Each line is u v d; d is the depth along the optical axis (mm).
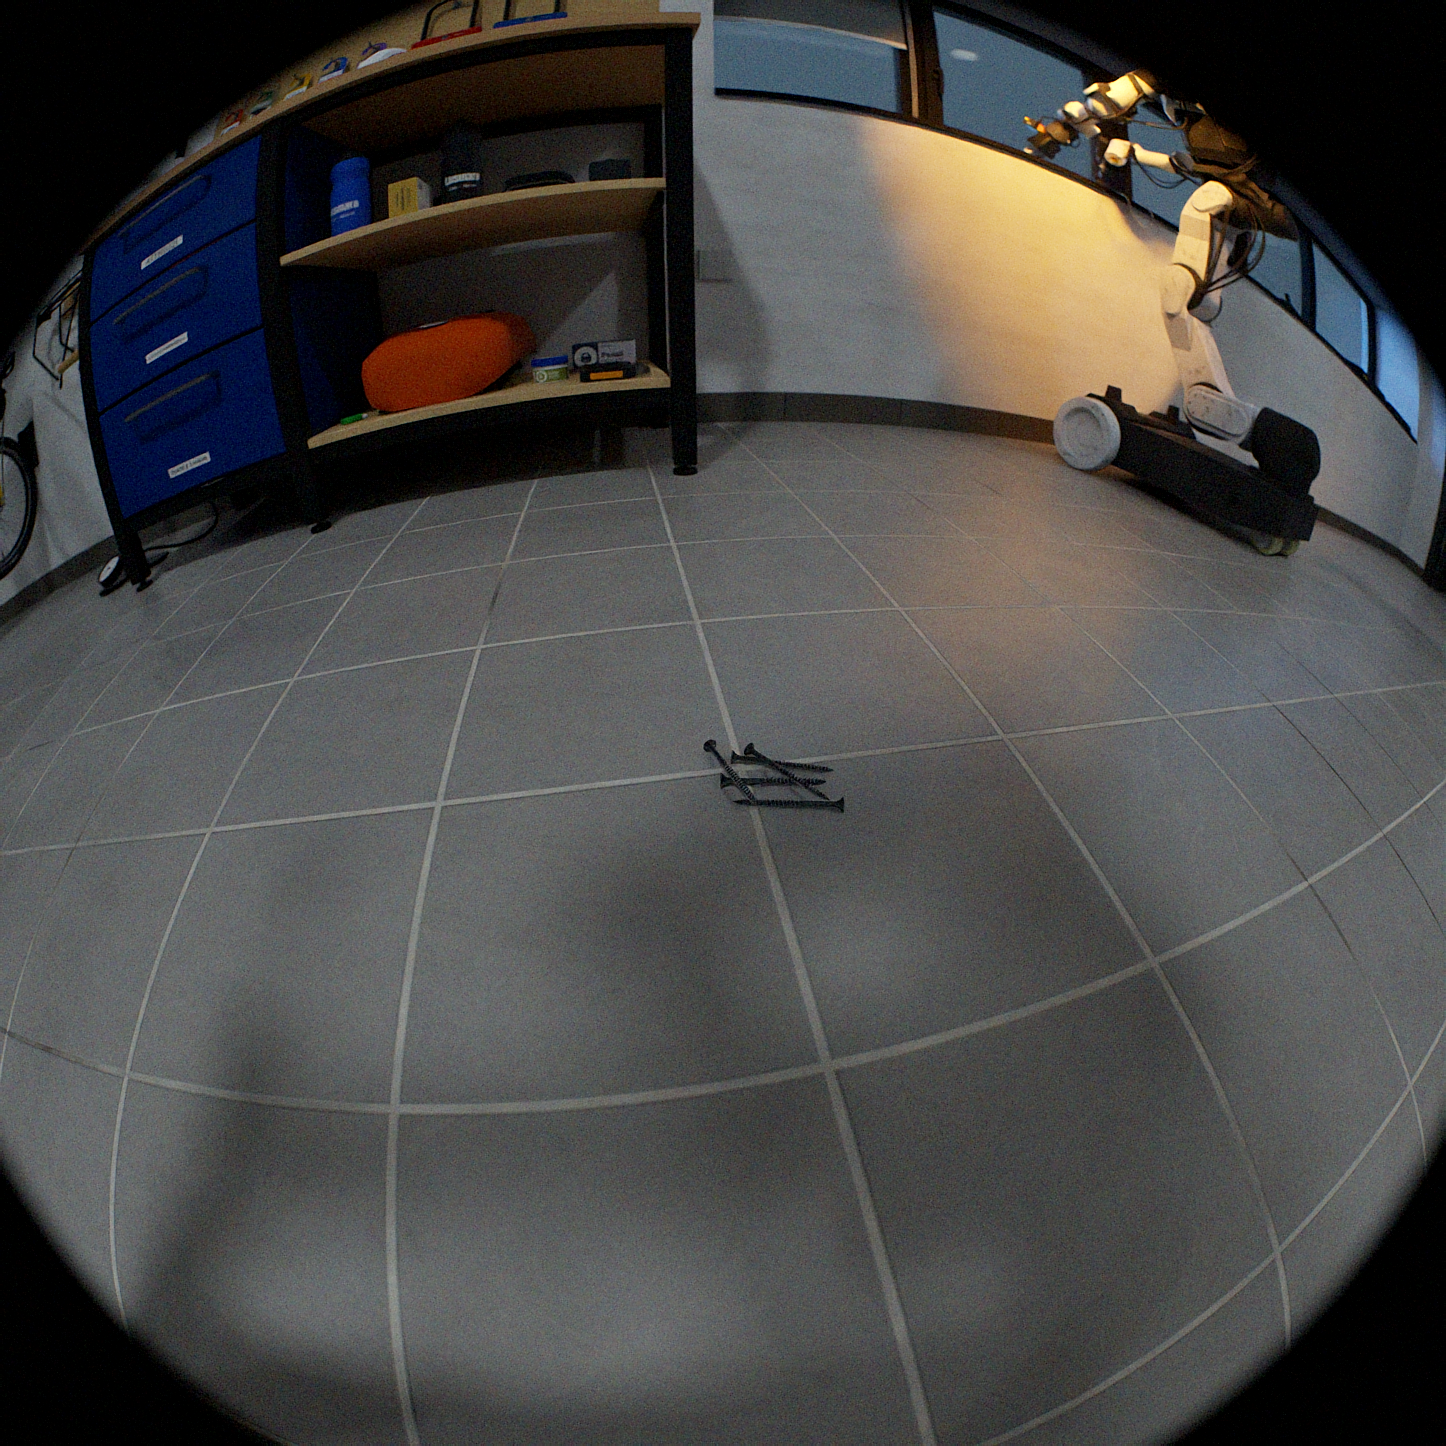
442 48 312
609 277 1081
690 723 442
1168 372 1320
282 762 413
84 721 478
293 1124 212
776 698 465
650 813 375
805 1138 228
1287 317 1062
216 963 274
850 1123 232
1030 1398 119
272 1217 173
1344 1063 193
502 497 909
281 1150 201
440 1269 174
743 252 1080
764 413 1370
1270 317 1087
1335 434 1409
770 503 835
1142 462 1098
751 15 703
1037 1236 180
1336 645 627
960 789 388
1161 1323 127
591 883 334
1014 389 1380
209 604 692
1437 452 1145
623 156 863
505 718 449
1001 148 840
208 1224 157
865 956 297
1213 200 544
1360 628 716
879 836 359
